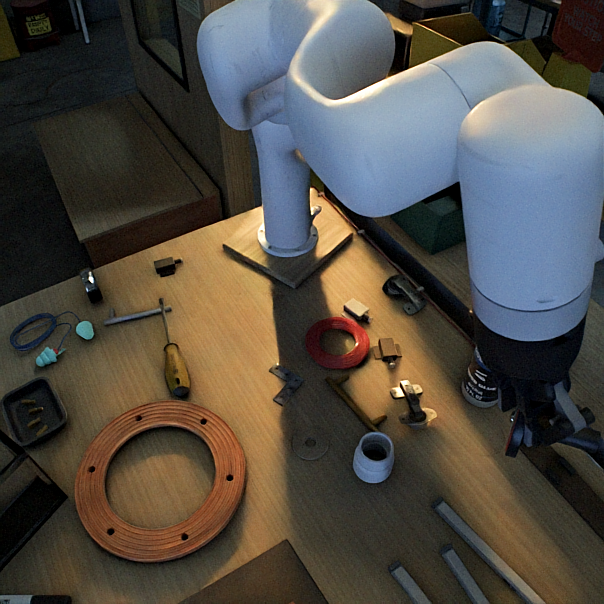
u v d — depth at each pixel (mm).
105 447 765
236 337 935
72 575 653
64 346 918
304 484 750
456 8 900
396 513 719
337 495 739
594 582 645
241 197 2055
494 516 713
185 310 978
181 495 736
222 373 883
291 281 1008
